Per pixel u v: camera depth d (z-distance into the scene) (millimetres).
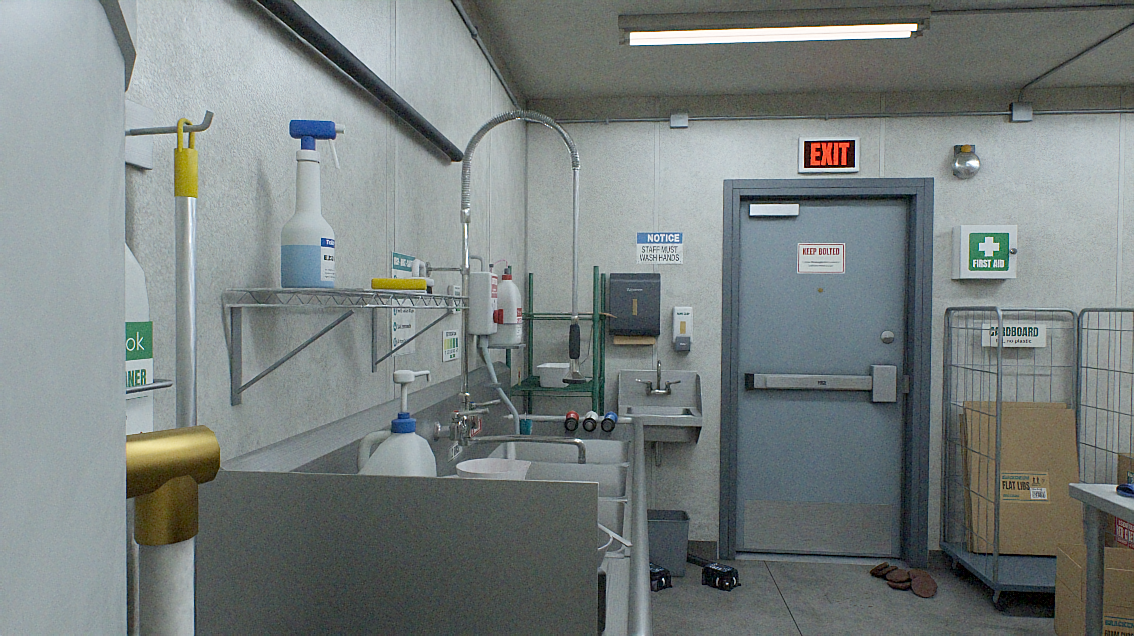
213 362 1097
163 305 980
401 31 1945
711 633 3077
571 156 2134
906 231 3953
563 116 4046
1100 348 3781
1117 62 3390
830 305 4016
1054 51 3254
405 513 1015
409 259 2018
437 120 2299
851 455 4019
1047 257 3799
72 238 148
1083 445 3798
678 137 3983
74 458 149
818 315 4023
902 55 3320
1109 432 3784
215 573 1045
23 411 127
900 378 3985
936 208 3852
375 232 1767
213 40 1089
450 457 2262
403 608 1017
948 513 3826
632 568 1360
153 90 956
